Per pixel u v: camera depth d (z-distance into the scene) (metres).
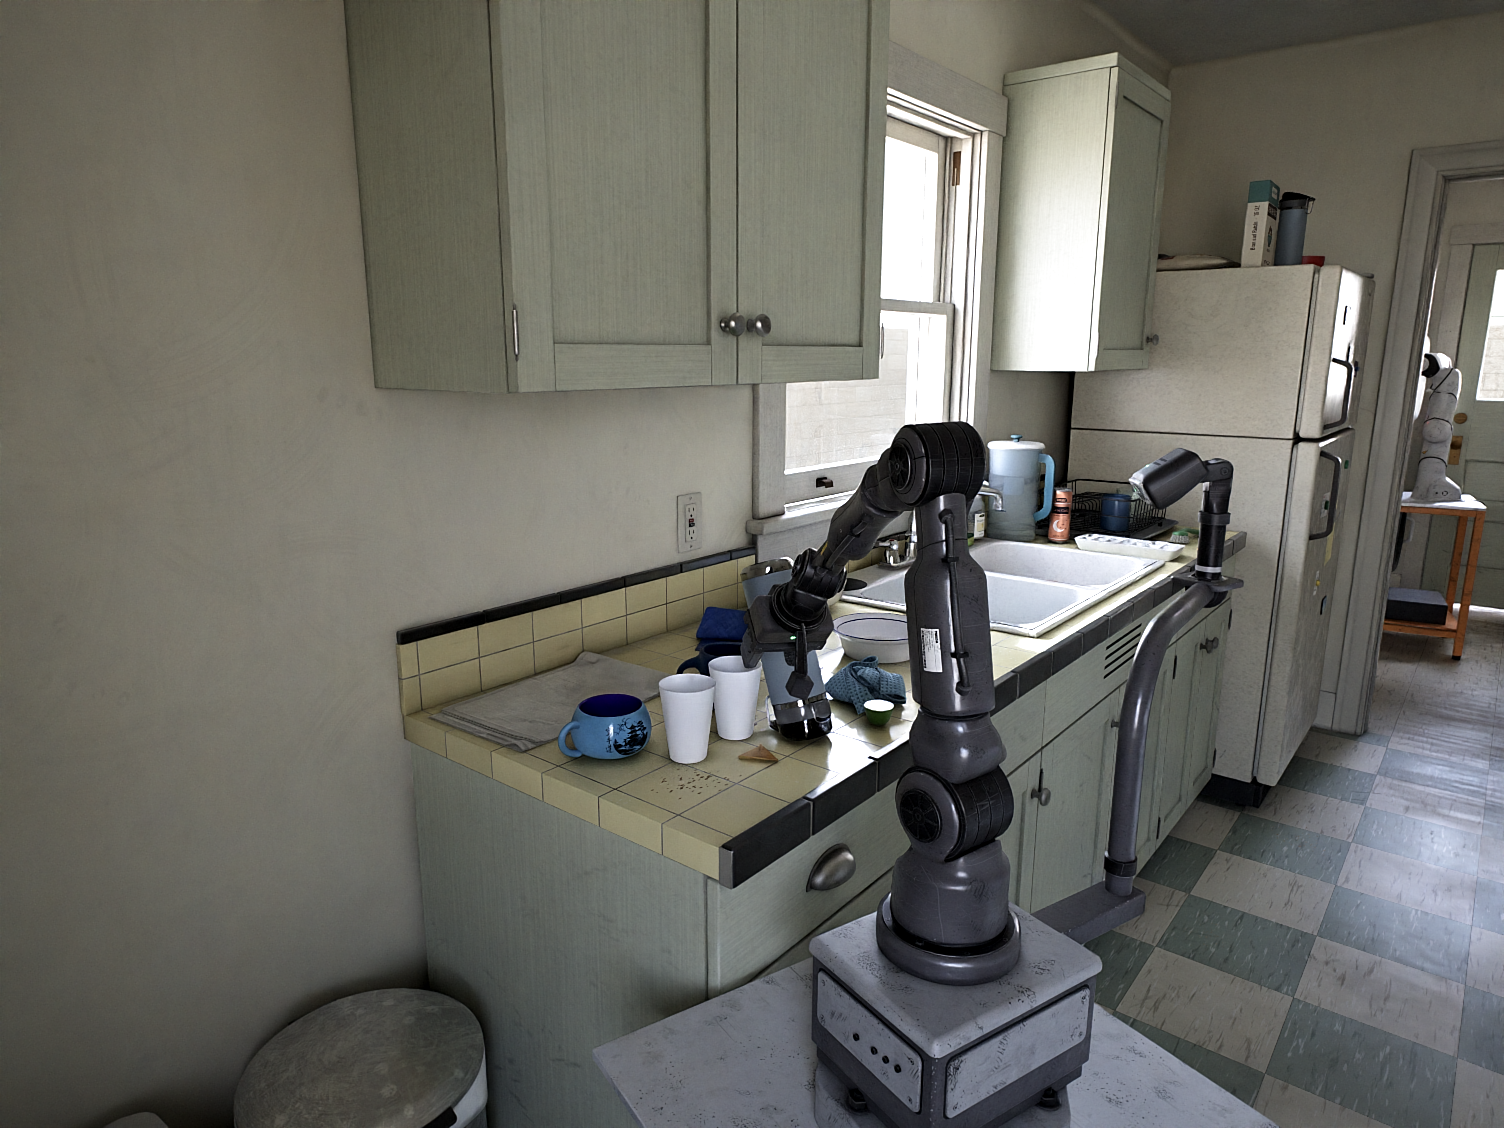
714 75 1.326
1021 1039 0.808
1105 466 3.175
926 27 2.322
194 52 1.108
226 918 1.274
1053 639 1.815
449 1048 1.233
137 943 1.191
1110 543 2.575
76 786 1.115
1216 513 1.103
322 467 1.294
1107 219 2.558
